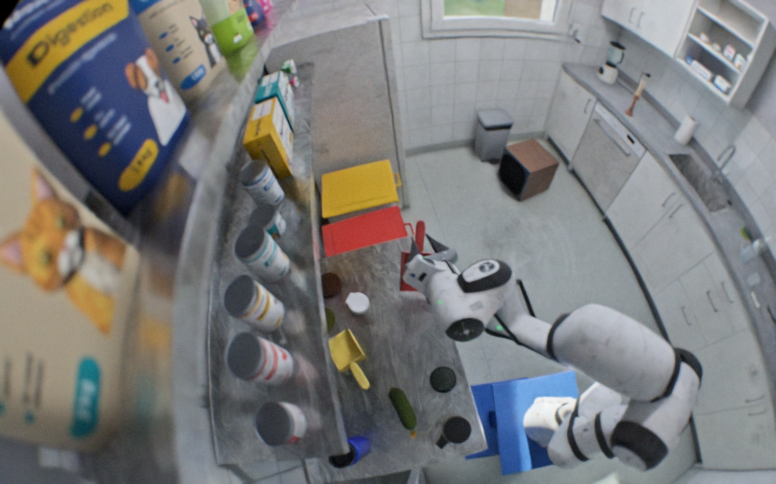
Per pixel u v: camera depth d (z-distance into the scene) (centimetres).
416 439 79.1
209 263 53.8
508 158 203.5
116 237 14.7
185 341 15.4
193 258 18.2
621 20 117.2
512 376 167.8
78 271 10.3
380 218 146.3
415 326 94.4
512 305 54.8
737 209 110.3
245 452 40.0
